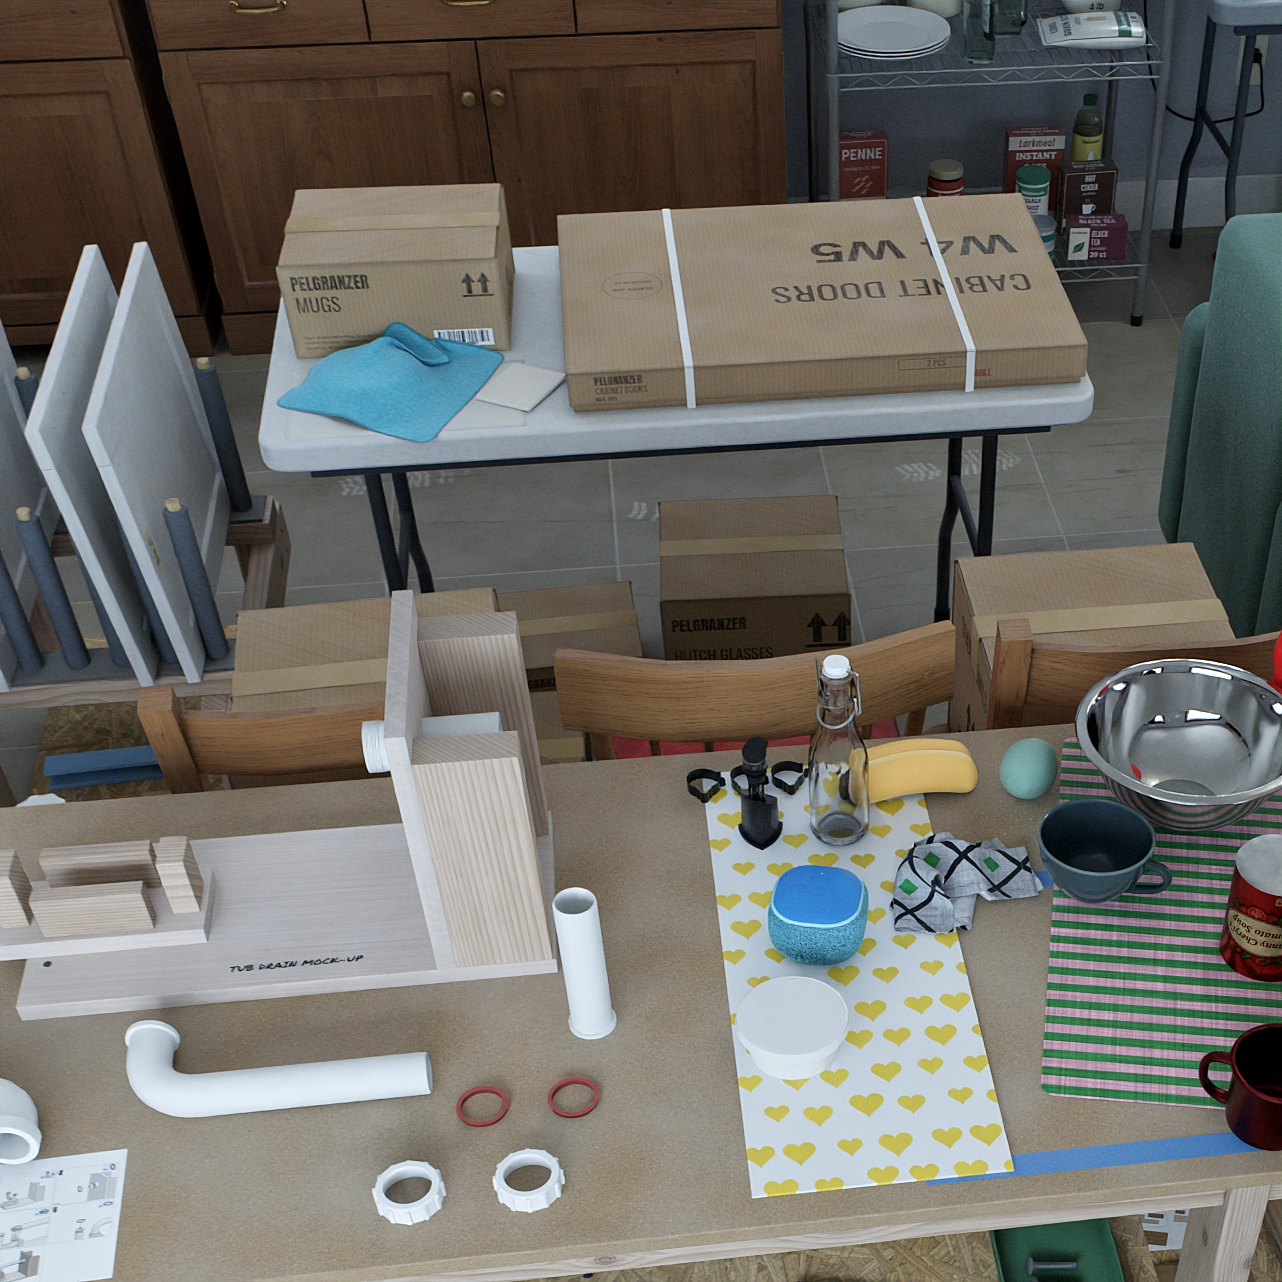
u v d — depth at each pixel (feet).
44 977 5.733
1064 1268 6.643
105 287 9.436
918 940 5.961
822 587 10.689
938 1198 5.272
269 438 8.775
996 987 5.839
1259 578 10.084
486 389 9.067
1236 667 6.444
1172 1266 7.880
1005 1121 5.468
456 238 9.171
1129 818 6.086
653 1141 5.400
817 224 9.919
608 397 8.923
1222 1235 5.775
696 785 6.485
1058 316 9.251
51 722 10.478
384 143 13.347
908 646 6.692
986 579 8.106
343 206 9.399
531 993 5.796
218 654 9.340
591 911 5.331
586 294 9.346
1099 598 8.019
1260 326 9.630
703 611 10.654
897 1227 5.557
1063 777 6.530
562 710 6.753
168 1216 5.195
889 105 14.984
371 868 6.087
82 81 12.778
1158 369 14.341
